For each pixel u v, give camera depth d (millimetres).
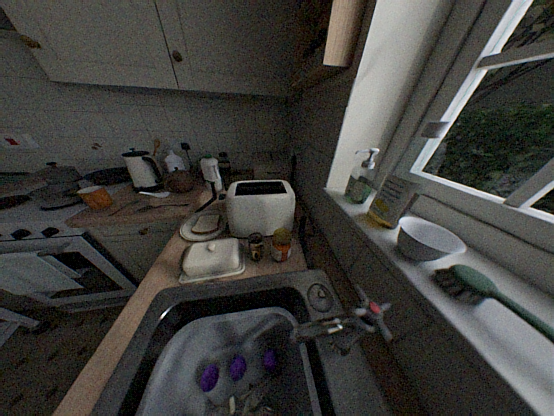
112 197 745
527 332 174
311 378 263
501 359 153
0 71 710
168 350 287
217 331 348
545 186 225
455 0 300
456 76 309
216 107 926
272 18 559
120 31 521
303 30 535
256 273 414
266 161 875
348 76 377
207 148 1055
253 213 460
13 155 903
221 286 377
